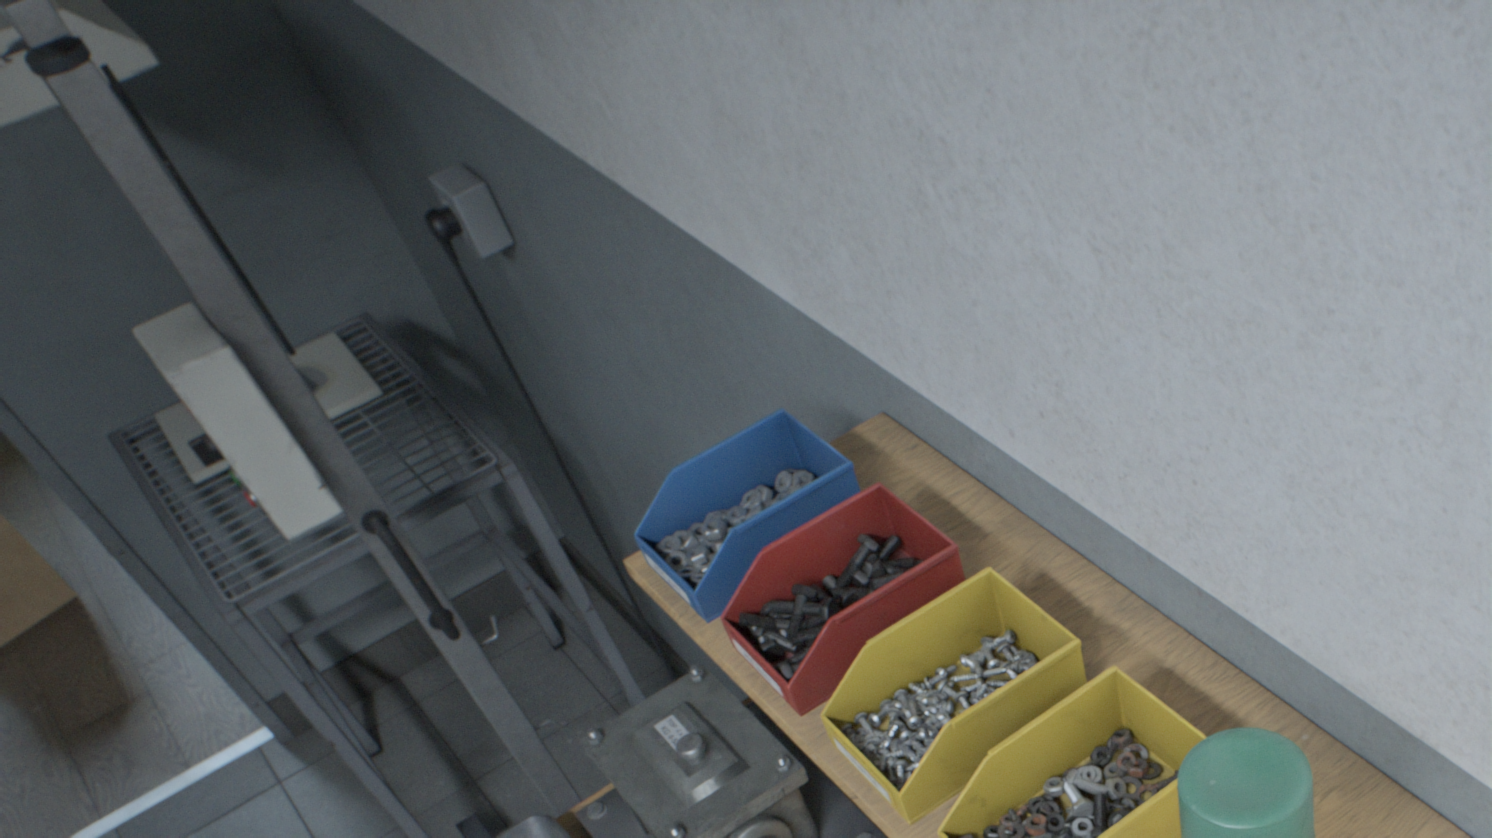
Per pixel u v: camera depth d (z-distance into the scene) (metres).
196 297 1.403
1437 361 0.624
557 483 2.670
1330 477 0.737
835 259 1.068
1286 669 0.891
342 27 1.887
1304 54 0.581
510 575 2.754
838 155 0.964
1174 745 0.860
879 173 0.933
